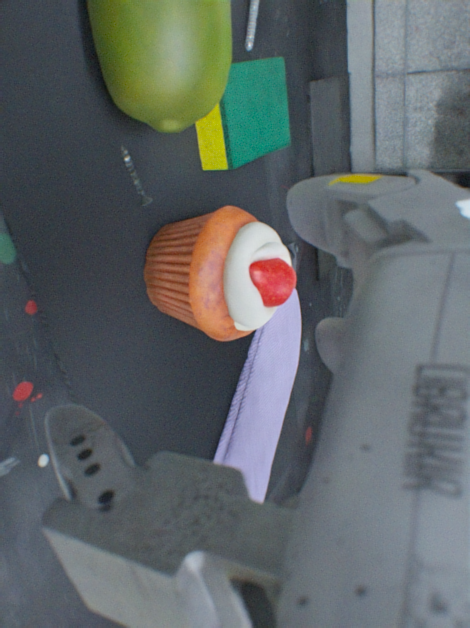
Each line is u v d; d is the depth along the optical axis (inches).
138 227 11.17
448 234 4.19
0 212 8.58
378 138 20.15
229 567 3.37
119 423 11.46
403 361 2.98
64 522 4.01
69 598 11.06
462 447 2.52
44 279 9.30
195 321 11.00
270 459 17.72
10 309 8.97
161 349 12.37
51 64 8.86
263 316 10.94
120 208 10.65
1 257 8.67
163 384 12.61
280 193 16.78
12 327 9.05
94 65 9.63
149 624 3.96
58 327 9.70
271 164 16.04
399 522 2.46
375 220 5.21
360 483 2.66
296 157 17.41
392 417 2.77
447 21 17.45
